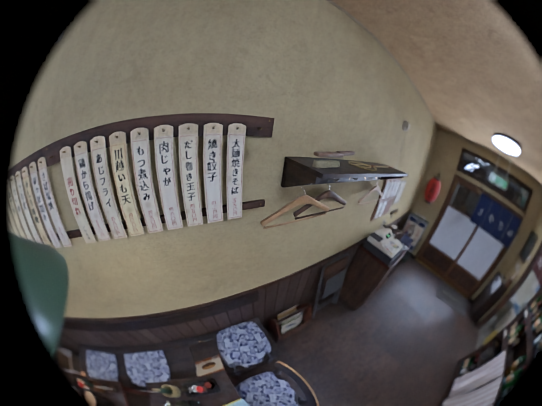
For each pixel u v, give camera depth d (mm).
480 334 867
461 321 1291
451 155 1997
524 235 731
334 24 459
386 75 796
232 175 574
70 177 179
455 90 688
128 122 285
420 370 850
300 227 975
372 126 941
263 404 516
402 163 1508
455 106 944
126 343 506
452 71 498
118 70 180
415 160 1777
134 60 200
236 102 478
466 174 1800
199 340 892
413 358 1040
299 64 514
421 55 550
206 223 622
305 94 600
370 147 1026
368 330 1521
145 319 563
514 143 509
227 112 479
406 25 354
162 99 333
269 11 324
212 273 752
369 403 655
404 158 1493
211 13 242
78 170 201
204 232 633
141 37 163
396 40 529
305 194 872
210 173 523
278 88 530
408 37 445
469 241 1834
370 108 854
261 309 1214
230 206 623
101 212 321
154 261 531
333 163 627
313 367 1113
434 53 452
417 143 1600
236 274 854
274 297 1223
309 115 662
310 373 1049
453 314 1475
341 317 1706
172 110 370
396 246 1509
